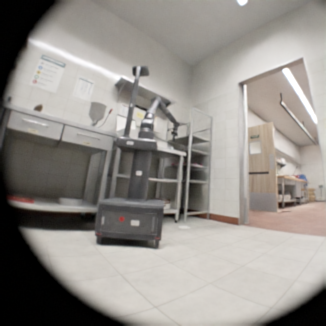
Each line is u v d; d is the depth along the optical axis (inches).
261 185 152.18
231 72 111.70
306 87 160.48
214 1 89.37
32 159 62.22
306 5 82.00
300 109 205.15
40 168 63.95
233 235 64.26
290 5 85.73
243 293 25.17
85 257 33.38
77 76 79.78
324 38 72.71
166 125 115.60
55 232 45.44
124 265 32.81
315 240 55.10
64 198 52.27
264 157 156.49
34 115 45.30
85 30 84.63
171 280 28.83
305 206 205.25
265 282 28.64
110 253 38.01
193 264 36.63
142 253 40.66
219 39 116.03
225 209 91.00
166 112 80.49
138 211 46.20
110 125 88.90
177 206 83.86
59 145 59.29
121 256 37.21
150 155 59.09
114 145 77.38
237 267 35.69
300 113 215.53
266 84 162.73
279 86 163.85
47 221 55.08
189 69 141.94
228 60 116.35
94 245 41.50
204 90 126.95
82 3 83.90
